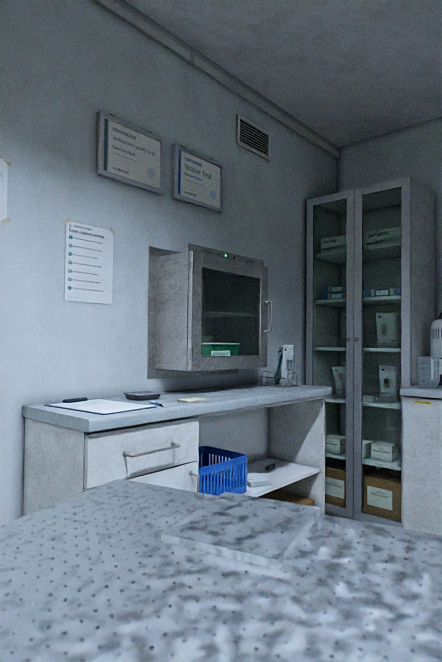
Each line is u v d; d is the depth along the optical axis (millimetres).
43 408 1516
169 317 1971
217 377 2336
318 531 809
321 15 2000
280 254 2769
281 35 2133
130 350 1930
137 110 1970
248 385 2422
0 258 1534
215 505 897
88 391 1779
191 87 2216
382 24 2052
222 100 2385
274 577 648
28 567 669
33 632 520
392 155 3070
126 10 1907
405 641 511
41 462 1495
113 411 1441
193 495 992
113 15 1882
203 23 2058
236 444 2401
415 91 2591
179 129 2154
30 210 1613
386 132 3096
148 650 492
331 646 502
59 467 1421
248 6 1951
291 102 2724
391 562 697
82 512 887
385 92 2605
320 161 3141
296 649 496
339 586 626
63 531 797
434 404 2293
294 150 2897
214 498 975
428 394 2289
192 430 1641
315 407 2414
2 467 1533
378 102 2713
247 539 743
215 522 812
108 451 1376
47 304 1657
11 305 1560
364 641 511
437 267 2863
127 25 1935
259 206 2616
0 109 1539
